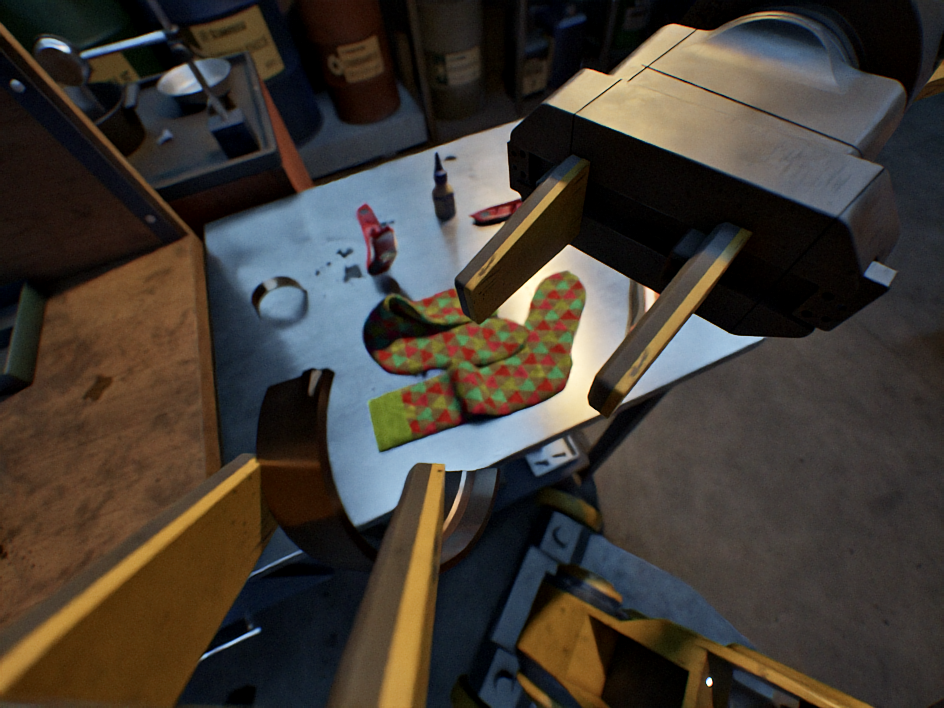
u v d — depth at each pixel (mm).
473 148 701
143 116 785
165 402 482
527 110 2382
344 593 1149
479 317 128
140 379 503
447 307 511
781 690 354
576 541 981
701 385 1391
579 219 142
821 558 1099
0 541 411
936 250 1612
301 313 537
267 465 84
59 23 1357
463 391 422
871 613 1027
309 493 77
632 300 505
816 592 1060
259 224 641
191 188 635
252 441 447
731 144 100
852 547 1106
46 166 495
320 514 77
